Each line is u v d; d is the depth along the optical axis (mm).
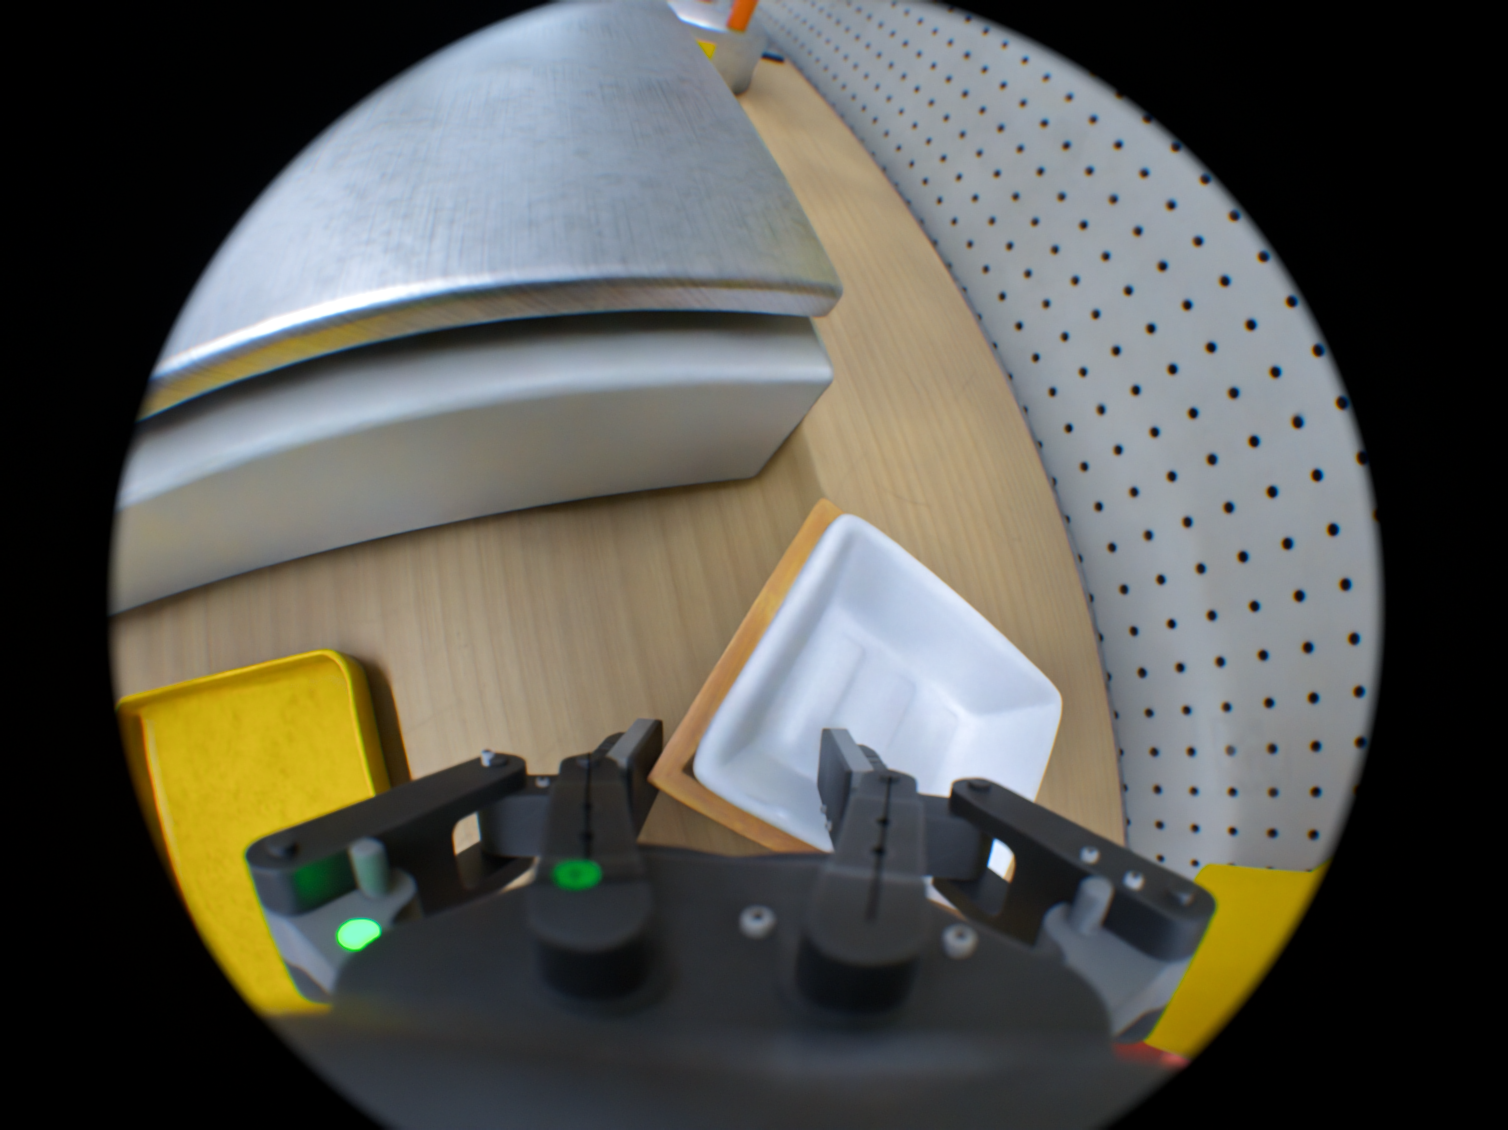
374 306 56
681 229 78
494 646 139
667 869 59
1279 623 138
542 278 67
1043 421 247
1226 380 139
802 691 146
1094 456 222
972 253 249
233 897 83
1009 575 221
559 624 147
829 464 194
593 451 115
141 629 87
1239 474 146
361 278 55
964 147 214
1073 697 224
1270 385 119
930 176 250
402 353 74
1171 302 150
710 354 97
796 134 259
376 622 126
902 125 247
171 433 52
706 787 118
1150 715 213
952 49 174
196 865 79
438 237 61
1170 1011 57
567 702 143
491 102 70
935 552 205
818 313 95
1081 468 232
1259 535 143
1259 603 147
